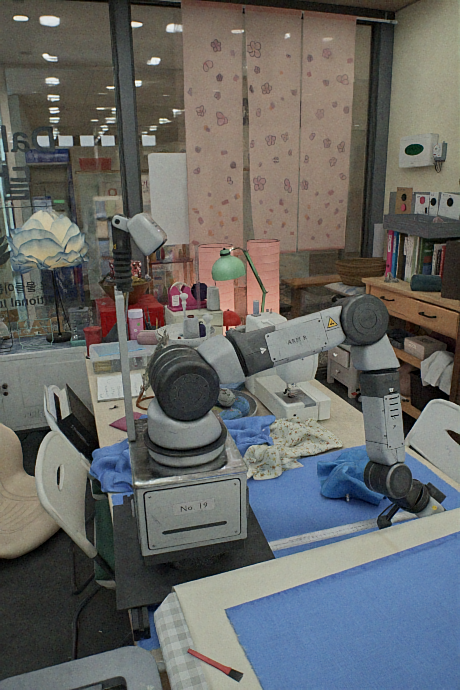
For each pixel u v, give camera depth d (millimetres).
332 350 3741
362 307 935
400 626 692
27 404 2858
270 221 3380
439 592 749
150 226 887
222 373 894
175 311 2325
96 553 1313
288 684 613
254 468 1373
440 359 2714
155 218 3265
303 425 1533
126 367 942
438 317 2624
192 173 3256
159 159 3166
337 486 1227
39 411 2894
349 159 3466
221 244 3142
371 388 971
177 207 3289
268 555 1008
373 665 635
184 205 3300
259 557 1004
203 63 2989
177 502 882
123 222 907
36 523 2156
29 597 1887
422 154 3155
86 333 2316
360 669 630
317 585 771
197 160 3242
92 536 2229
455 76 2895
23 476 2457
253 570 804
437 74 3030
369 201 3687
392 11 3308
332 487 1232
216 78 3046
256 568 808
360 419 1671
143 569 977
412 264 3084
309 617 713
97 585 1785
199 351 932
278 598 747
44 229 2707
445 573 786
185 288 2348
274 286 3223
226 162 3222
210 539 923
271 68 3107
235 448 958
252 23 3003
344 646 664
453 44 2875
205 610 732
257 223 3311
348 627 694
